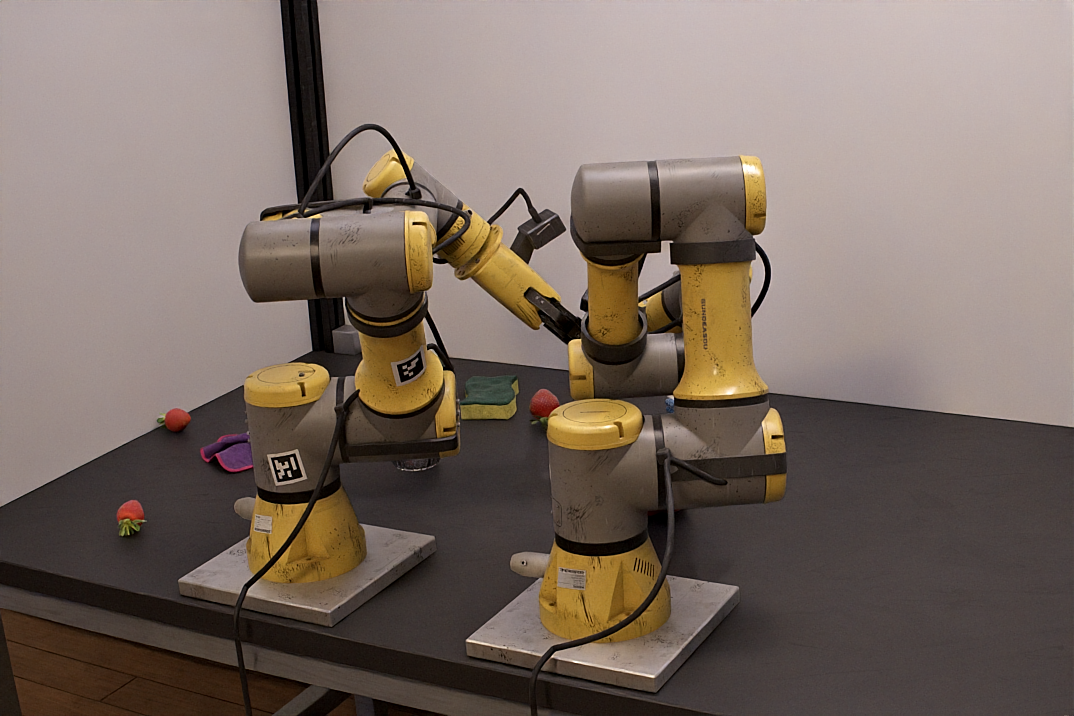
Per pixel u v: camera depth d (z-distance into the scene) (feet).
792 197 7.084
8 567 5.900
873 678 4.921
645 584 5.101
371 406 5.355
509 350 7.934
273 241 4.832
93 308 6.792
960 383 7.034
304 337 8.203
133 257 6.986
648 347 5.438
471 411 7.202
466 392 7.349
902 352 7.100
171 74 7.064
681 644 5.044
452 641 5.236
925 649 5.082
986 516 6.037
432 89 7.653
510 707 5.119
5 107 6.190
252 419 5.454
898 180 6.862
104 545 6.022
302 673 5.456
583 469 4.952
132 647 10.492
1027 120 6.553
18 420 6.454
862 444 6.781
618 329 5.282
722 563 5.735
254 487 6.539
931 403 7.119
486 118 7.582
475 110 7.593
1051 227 6.653
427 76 7.642
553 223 6.050
